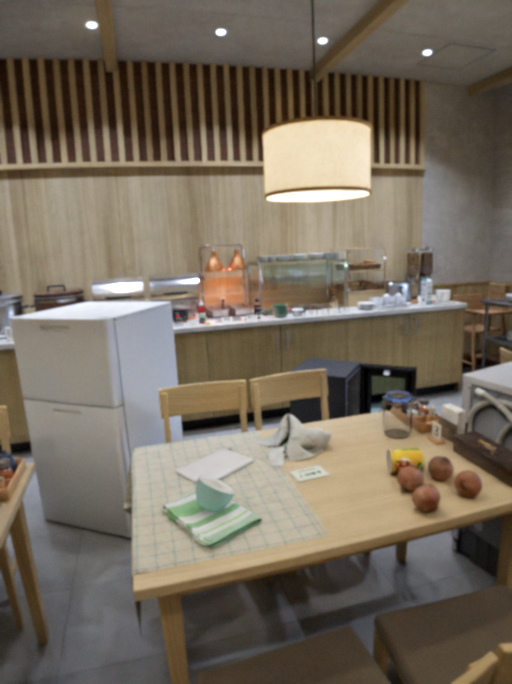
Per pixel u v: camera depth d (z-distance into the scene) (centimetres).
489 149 456.4
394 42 334.9
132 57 344.0
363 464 145.7
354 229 432.7
